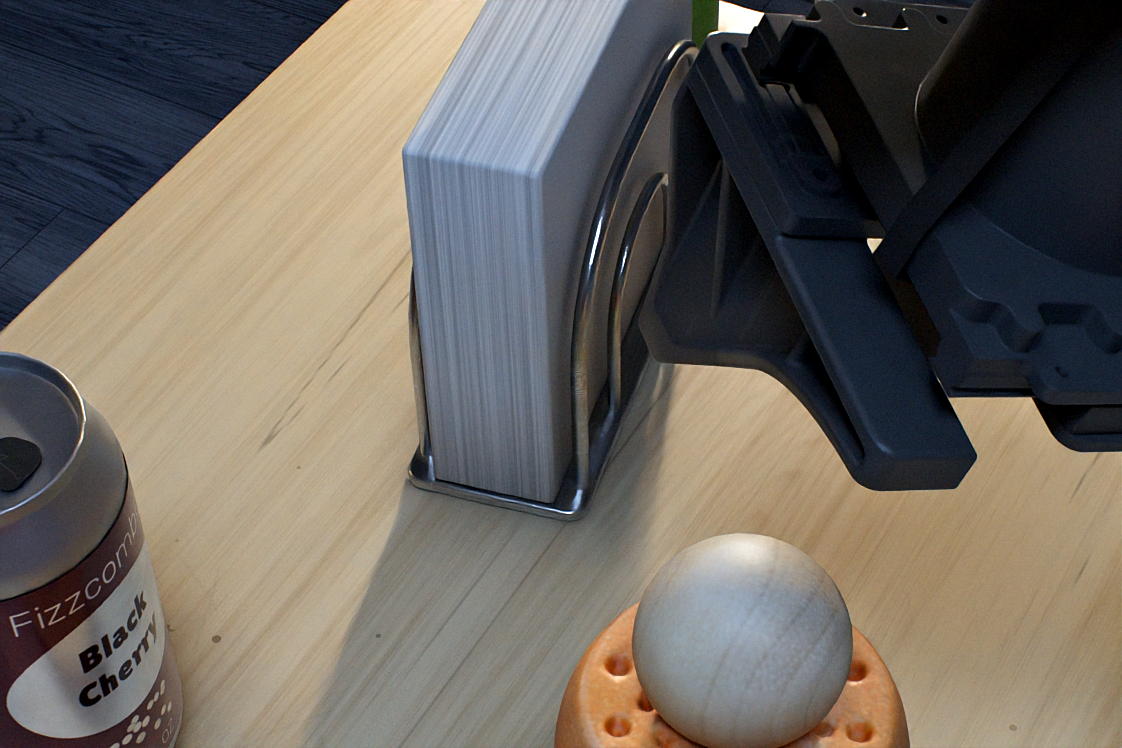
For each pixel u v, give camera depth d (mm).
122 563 511
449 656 600
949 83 389
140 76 2273
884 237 409
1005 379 375
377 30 799
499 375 598
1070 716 579
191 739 583
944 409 385
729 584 455
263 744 581
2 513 478
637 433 655
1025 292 376
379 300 699
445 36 795
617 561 621
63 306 702
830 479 640
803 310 392
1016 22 371
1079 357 378
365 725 585
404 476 646
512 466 624
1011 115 364
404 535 630
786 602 453
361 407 666
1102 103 363
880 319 395
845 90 401
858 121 398
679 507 635
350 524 634
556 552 624
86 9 2358
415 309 606
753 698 451
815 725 467
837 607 462
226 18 2338
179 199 736
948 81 389
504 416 610
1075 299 380
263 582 620
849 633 465
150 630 536
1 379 512
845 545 623
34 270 2069
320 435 659
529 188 546
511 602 612
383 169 744
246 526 635
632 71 614
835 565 618
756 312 441
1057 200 377
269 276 708
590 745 477
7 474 490
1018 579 612
